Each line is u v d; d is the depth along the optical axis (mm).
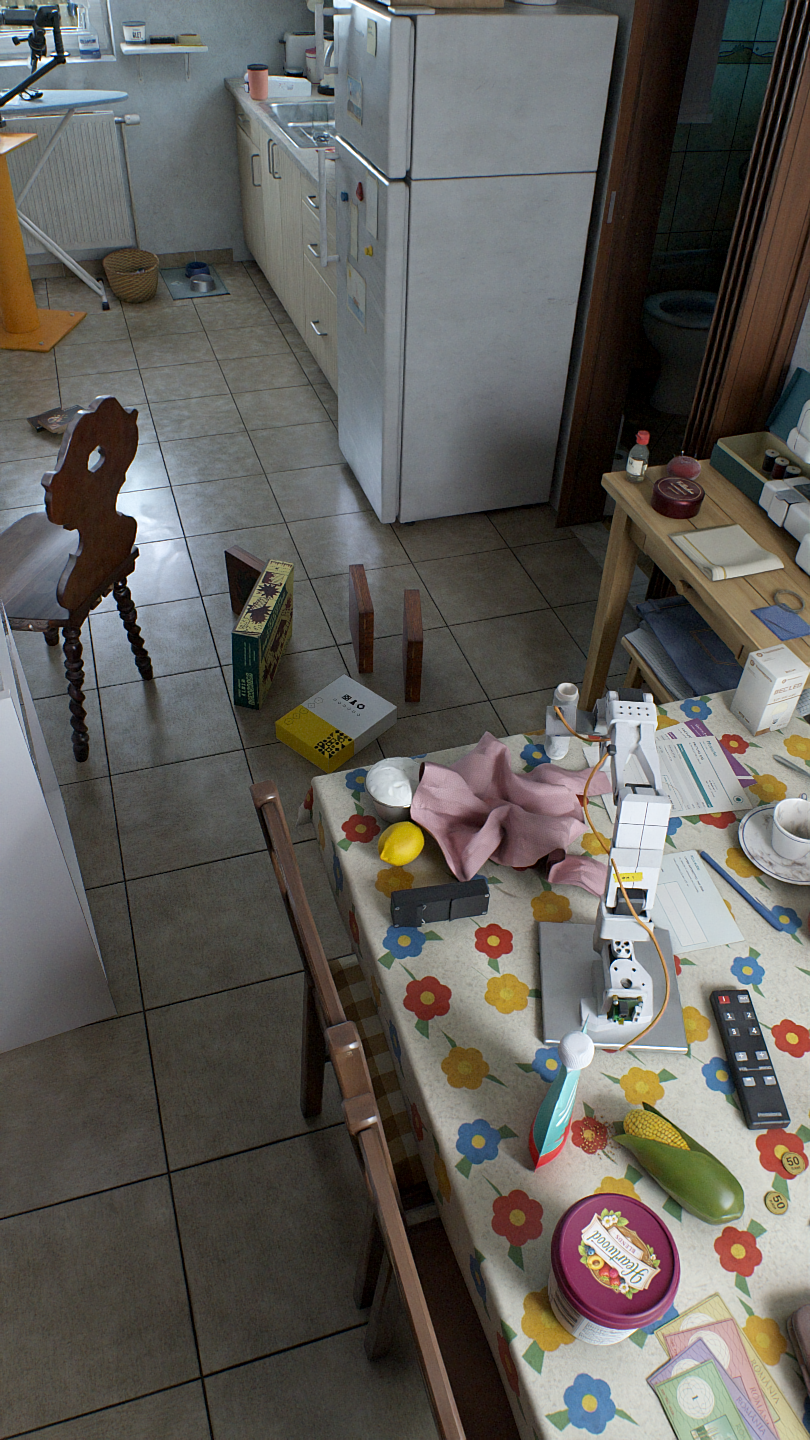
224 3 4296
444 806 1278
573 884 1257
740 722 1506
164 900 2131
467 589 3005
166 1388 1464
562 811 1340
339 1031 948
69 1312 1534
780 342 2035
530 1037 1110
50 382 3973
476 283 2726
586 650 2808
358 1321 1543
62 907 1658
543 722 2583
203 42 4375
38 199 4524
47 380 3986
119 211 4671
